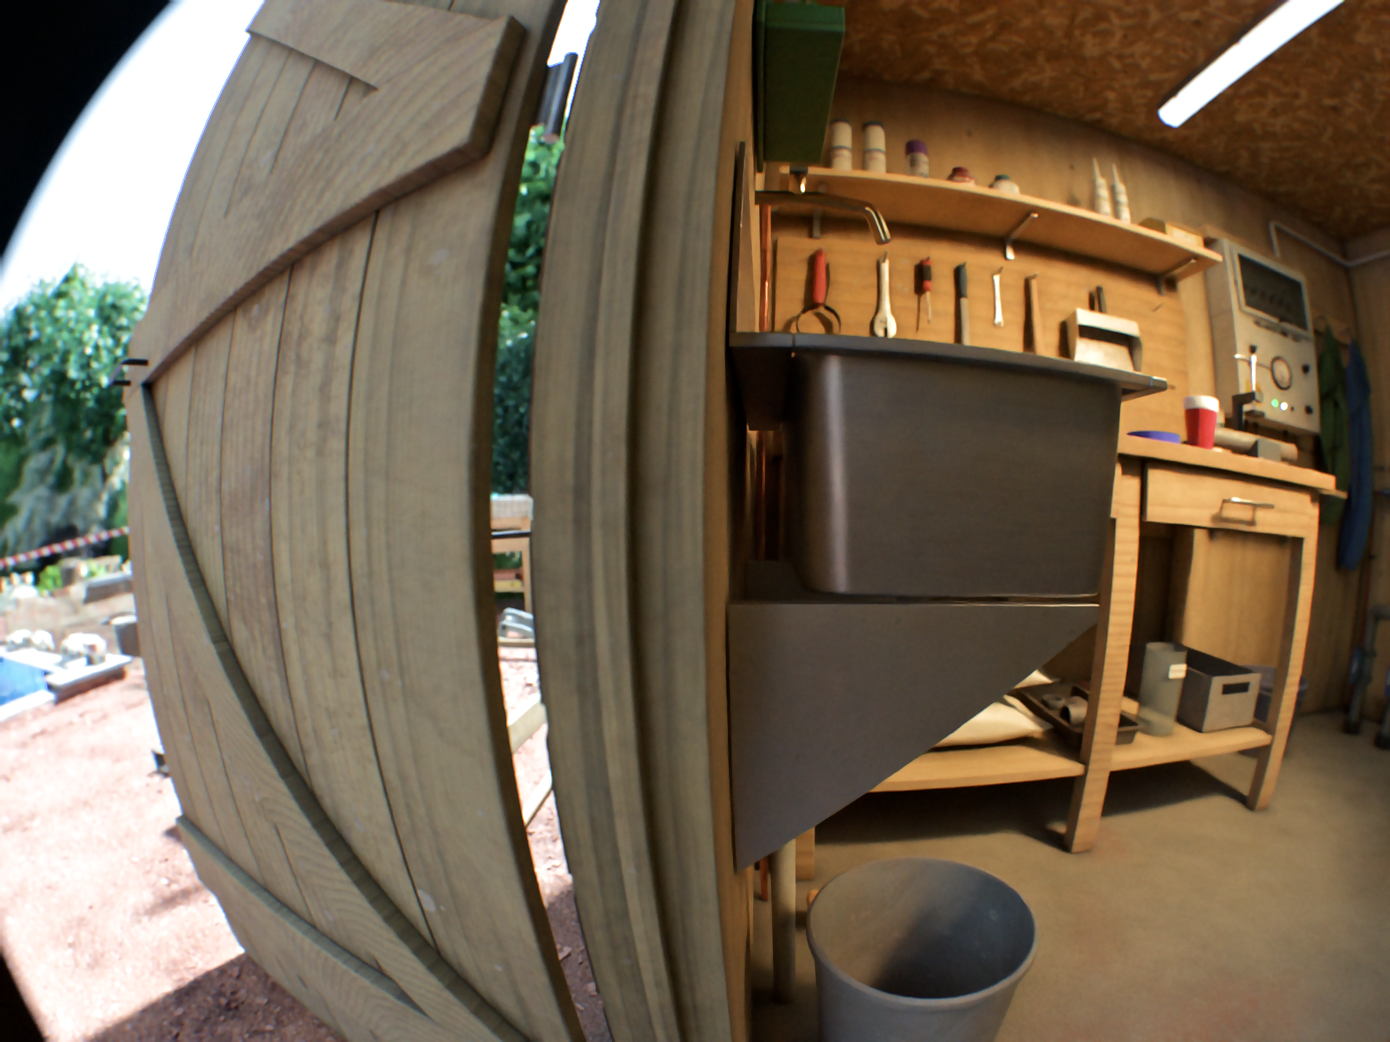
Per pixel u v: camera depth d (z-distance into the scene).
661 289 0.267
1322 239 1.471
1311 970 0.602
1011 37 1.016
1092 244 1.360
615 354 0.259
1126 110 1.228
